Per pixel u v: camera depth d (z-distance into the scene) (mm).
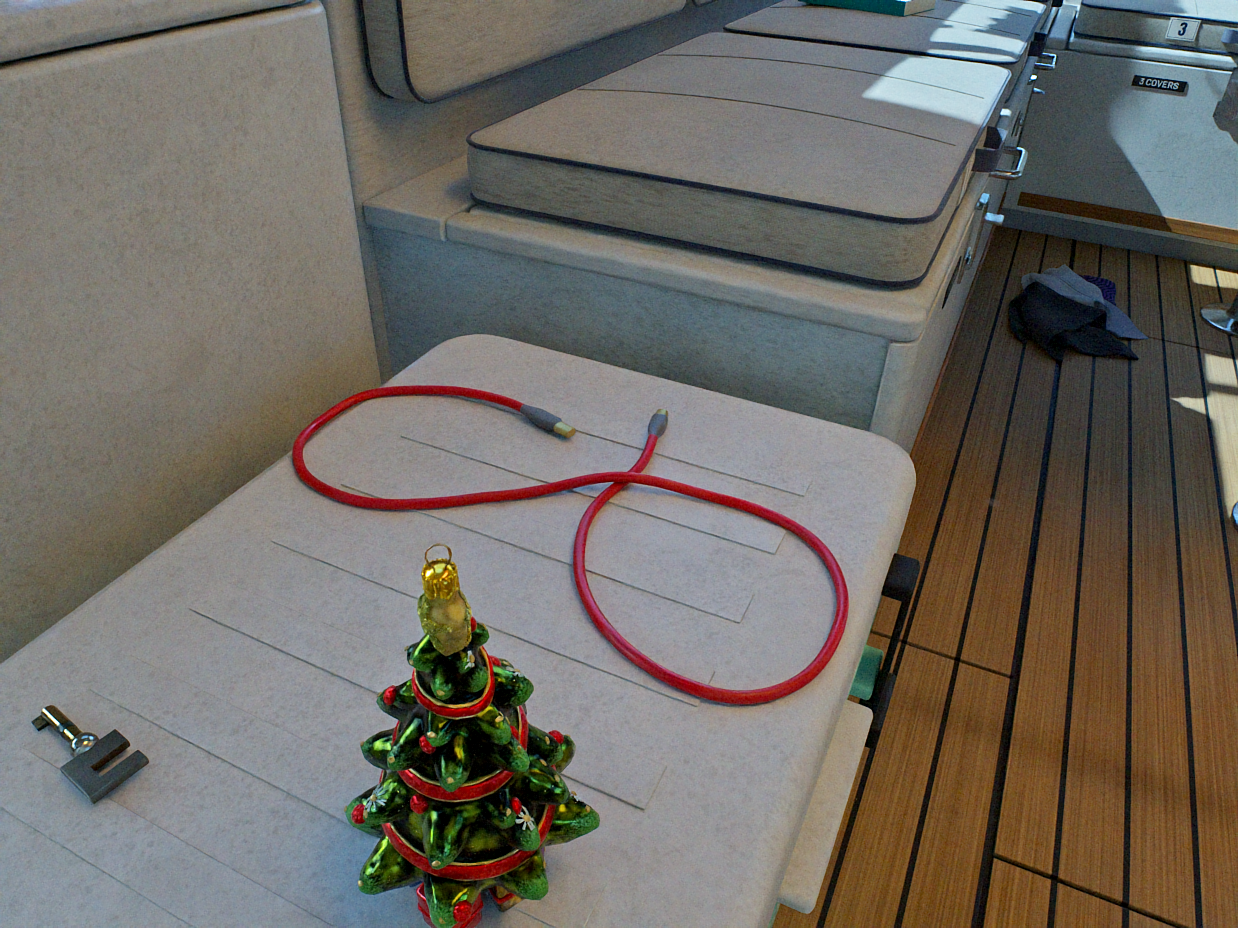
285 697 411
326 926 324
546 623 452
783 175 728
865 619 473
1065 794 791
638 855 353
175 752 384
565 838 320
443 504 522
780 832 365
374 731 397
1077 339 1500
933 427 1283
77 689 410
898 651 927
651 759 388
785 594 477
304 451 571
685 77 986
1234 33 1578
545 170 777
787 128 819
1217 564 1053
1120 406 1347
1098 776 807
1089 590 1011
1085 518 1119
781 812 372
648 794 374
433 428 594
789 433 604
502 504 533
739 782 381
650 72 1019
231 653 432
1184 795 792
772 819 368
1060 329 1474
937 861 736
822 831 405
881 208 680
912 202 690
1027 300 1549
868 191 703
